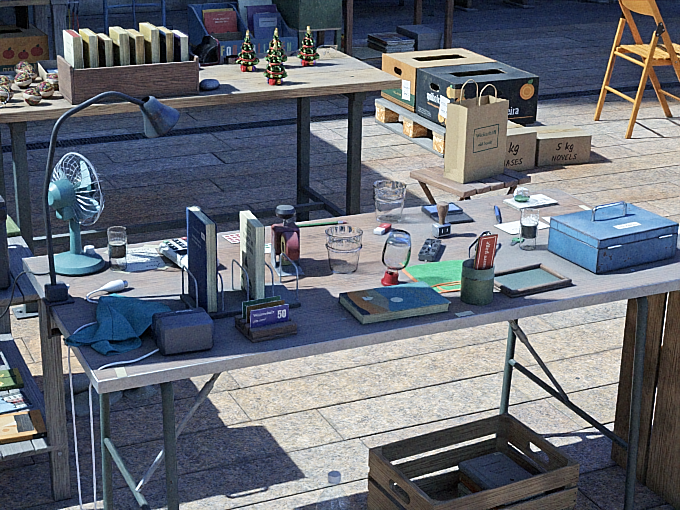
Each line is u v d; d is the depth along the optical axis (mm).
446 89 6392
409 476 3265
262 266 2603
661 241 2942
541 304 2703
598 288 2792
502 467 3259
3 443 3221
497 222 3210
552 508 3126
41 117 4166
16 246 3376
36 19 7319
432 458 3285
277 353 2456
